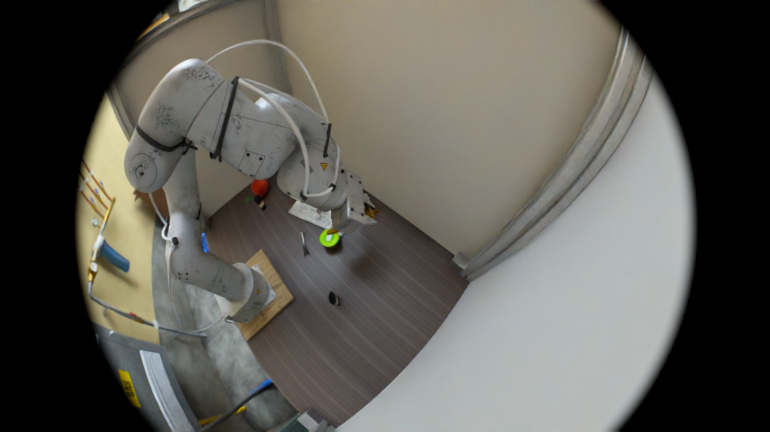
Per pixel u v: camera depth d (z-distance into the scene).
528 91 0.137
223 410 0.410
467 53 0.153
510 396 0.066
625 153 0.054
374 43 0.217
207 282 0.219
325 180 0.265
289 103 0.174
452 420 0.086
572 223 0.131
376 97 0.313
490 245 0.325
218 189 0.517
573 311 0.072
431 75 0.212
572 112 0.109
